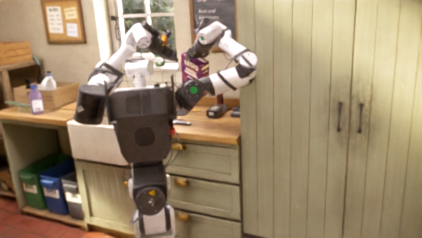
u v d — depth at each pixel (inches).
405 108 63.35
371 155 67.85
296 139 72.94
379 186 68.79
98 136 91.53
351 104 66.86
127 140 53.91
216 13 93.73
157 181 55.52
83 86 57.82
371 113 65.86
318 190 73.97
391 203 68.73
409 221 68.27
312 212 75.82
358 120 67.11
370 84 64.61
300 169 74.32
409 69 61.48
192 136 80.86
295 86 70.14
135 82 59.66
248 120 76.07
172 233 70.93
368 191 69.89
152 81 107.38
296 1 65.88
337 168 71.14
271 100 72.86
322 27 65.29
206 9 94.53
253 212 81.64
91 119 58.66
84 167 98.51
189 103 58.08
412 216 67.80
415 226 68.07
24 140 116.59
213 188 83.31
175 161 85.99
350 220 72.93
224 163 80.69
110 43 117.13
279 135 74.18
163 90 53.34
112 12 114.85
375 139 66.79
